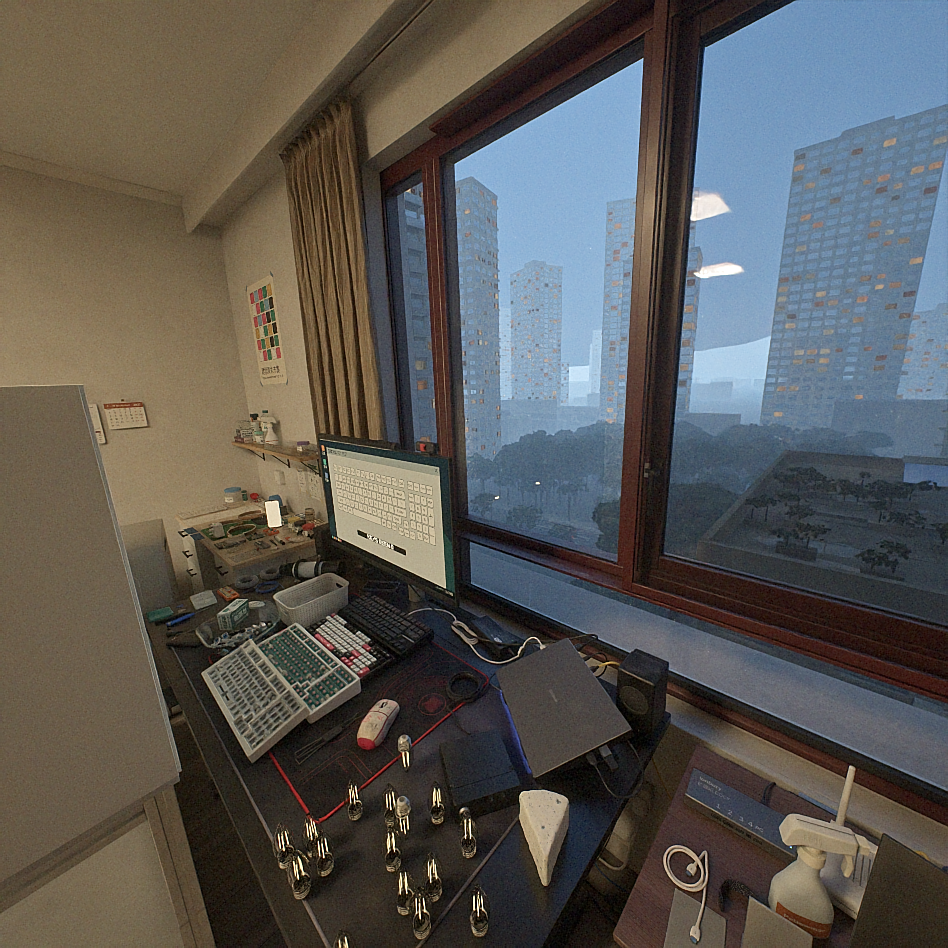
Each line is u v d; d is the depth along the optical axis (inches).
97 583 25.29
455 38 45.39
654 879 26.91
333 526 60.87
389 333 68.18
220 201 89.47
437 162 54.36
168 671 46.26
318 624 51.93
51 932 39.36
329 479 58.73
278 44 54.88
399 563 50.01
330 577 63.58
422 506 44.42
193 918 33.32
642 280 37.17
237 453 114.26
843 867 23.01
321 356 75.85
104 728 26.50
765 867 27.35
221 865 52.43
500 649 46.17
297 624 51.17
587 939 44.33
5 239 79.10
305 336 78.04
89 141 74.46
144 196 92.58
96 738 26.27
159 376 99.27
